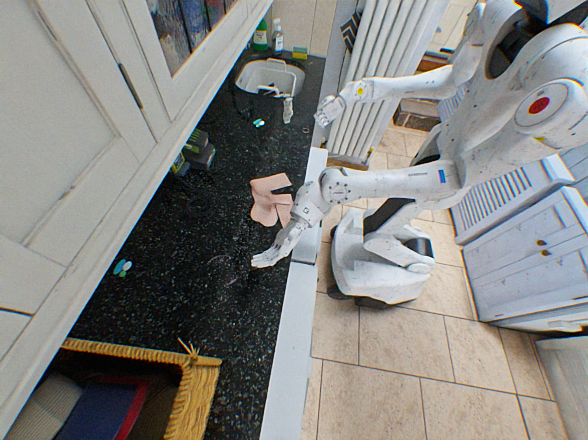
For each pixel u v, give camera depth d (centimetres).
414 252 127.6
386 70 141.2
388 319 156.4
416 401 134.0
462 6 246.9
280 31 140.9
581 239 111.7
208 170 90.2
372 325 153.4
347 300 160.3
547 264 124.9
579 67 39.3
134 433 43.8
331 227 190.0
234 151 97.0
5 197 23.0
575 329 130.3
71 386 38.9
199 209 80.6
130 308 62.3
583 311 117.3
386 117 176.9
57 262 28.5
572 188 123.1
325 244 181.2
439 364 145.3
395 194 65.0
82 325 59.2
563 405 137.3
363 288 129.9
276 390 61.0
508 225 151.0
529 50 47.2
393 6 116.3
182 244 73.3
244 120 108.1
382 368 141.0
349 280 128.3
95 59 28.4
